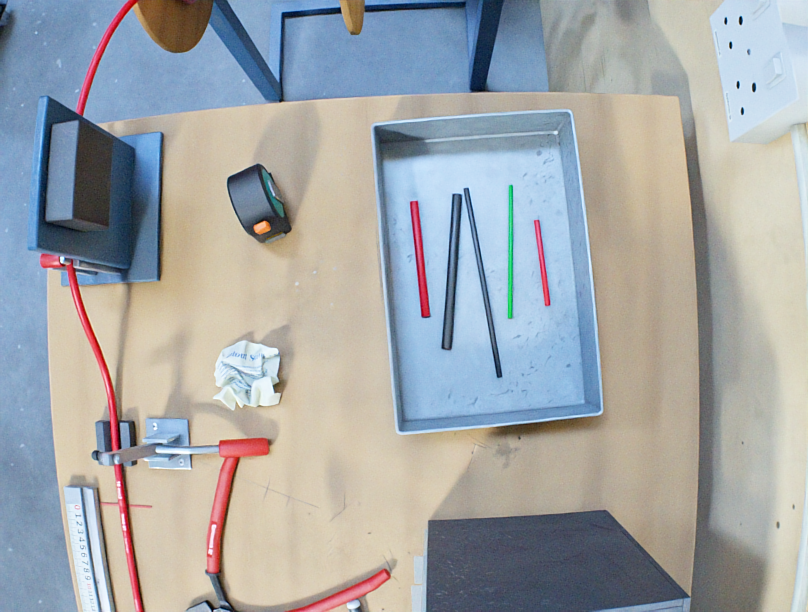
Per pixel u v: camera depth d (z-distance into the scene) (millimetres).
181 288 675
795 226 497
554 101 675
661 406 662
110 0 1614
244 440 647
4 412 1580
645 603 412
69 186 488
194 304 674
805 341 488
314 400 669
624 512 659
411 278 667
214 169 678
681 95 734
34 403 1579
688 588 655
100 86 1604
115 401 662
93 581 654
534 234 666
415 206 661
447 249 667
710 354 698
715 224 671
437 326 665
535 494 662
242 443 643
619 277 668
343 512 664
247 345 664
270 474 667
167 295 675
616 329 666
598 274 668
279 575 663
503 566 515
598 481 661
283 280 673
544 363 662
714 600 649
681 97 734
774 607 505
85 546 654
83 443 671
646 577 460
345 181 675
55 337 676
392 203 670
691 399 662
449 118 606
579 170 602
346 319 671
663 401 663
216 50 1601
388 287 631
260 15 1602
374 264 672
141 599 664
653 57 815
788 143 494
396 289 667
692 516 658
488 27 1198
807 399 483
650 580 453
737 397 626
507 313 664
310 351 670
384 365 669
